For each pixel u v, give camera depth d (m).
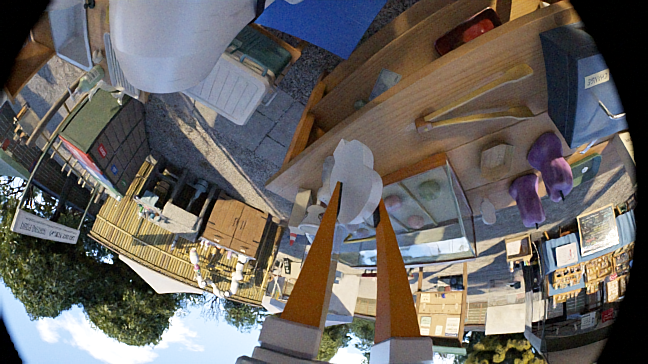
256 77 0.517
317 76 1.025
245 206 2.997
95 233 1.721
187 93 0.591
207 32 0.079
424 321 3.333
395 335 0.058
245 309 28.582
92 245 14.148
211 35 0.084
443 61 0.180
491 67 0.143
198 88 0.571
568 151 0.141
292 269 7.238
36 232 0.474
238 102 0.621
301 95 1.197
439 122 0.253
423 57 0.435
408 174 0.361
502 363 7.323
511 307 3.847
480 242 2.491
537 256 1.734
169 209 2.195
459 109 0.227
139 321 9.537
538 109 0.139
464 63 0.161
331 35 0.317
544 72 0.088
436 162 0.311
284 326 0.056
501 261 3.134
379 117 0.299
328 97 0.691
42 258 3.259
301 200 0.558
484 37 0.121
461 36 0.311
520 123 0.182
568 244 1.043
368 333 24.785
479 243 2.528
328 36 0.321
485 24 0.233
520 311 3.424
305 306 0.066
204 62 0.106
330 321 6.237
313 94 0.845
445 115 0.248
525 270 2.362
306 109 0.798
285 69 0.750
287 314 0.062
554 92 0.088
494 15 0.189
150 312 10.915
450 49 0.366
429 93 0.227
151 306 11.248
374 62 0.512
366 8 0.243
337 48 0.343
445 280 5.191
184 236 2.623
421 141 0.315
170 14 0.051
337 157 0.164
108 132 0.985
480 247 2.677
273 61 0.580
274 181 0.579
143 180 2.449
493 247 2.546
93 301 7.461
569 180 0.116
